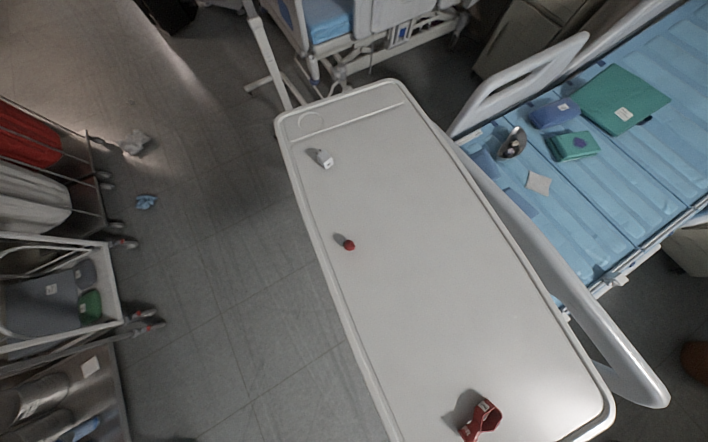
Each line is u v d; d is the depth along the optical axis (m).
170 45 1.876
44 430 0.746
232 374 1.084
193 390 1.063
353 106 0.461
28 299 0.965
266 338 1.136
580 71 1.021
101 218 1.233
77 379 0.862
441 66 1.784
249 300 1.198
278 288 1.218
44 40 1.902
